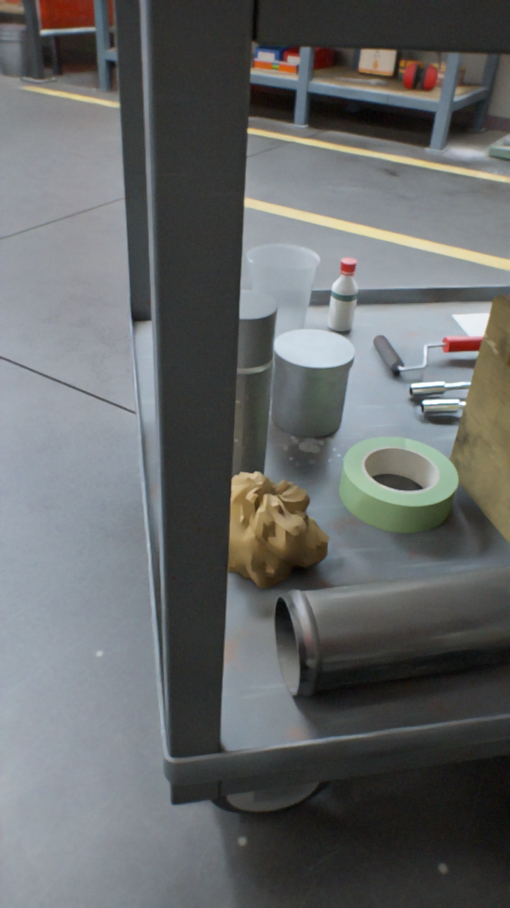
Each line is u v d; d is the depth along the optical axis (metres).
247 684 0.554
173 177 0.250
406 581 0.554
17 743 0.717
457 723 0.502
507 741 0.540
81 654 0.809
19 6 4.163
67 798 0.674
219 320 0.286
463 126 3.491
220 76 0.234
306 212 2.218
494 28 0.242
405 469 0.780
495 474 0.713
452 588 0.545
